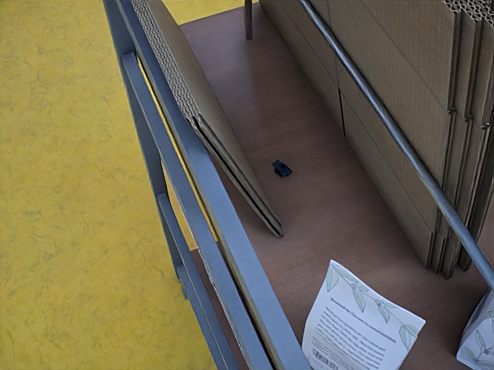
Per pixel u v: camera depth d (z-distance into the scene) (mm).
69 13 2356
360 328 601
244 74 991
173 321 1680
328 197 865
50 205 1889
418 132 596
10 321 1688
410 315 554
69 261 1785
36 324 1682
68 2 2392
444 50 453
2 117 2086
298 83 978
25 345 1649
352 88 754
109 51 2233
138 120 1165
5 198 1908
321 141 916
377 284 793
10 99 2128
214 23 1057
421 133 589
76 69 2192
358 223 842
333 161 897
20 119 2077
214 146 650
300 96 964
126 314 1694
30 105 2109
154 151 1255
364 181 877
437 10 432
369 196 864
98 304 1711
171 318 1685
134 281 1747
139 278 1751
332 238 831
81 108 2093
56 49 2251
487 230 829
